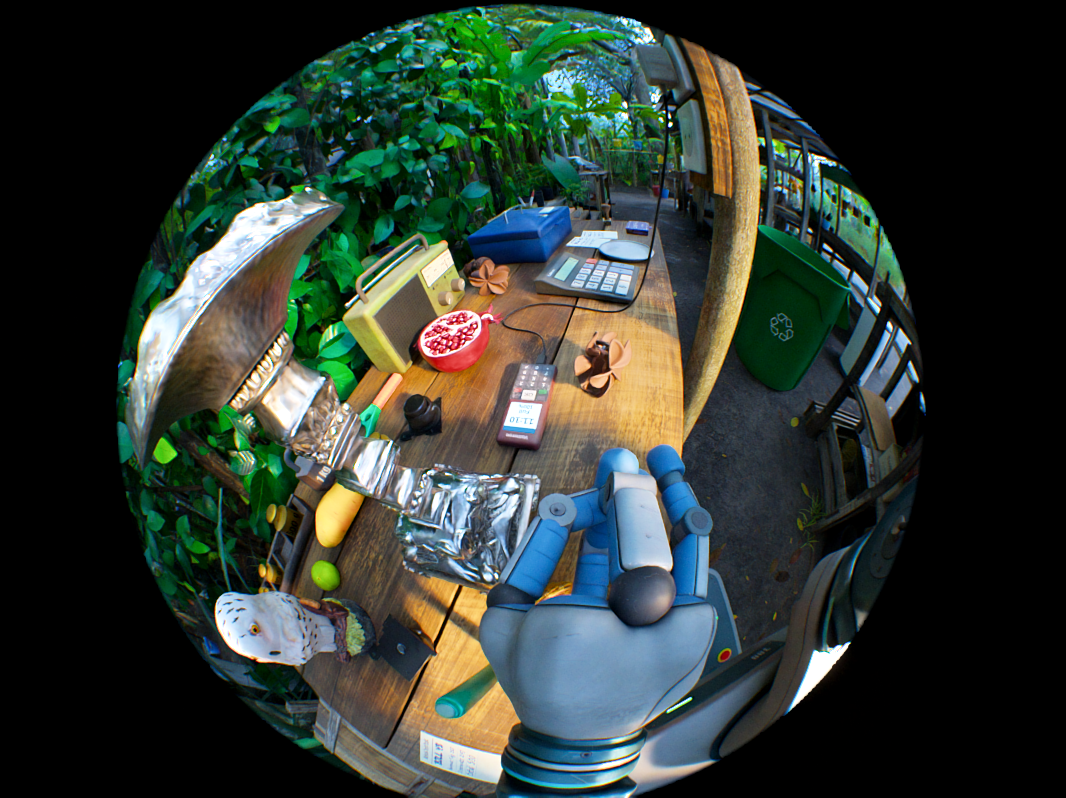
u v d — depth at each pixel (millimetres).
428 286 391
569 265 453
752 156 74
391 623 152
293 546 215
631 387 289
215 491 449
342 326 667
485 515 193
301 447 68
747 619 467
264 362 51
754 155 72
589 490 144
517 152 1834
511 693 61
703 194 1825
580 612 60
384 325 323
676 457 159
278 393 60
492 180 1831
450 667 147
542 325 389
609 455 142
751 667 78
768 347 895
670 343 317
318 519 215
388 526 246
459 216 1099
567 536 125
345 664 139
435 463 284
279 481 568
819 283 435
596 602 65
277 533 229
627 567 70
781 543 586
